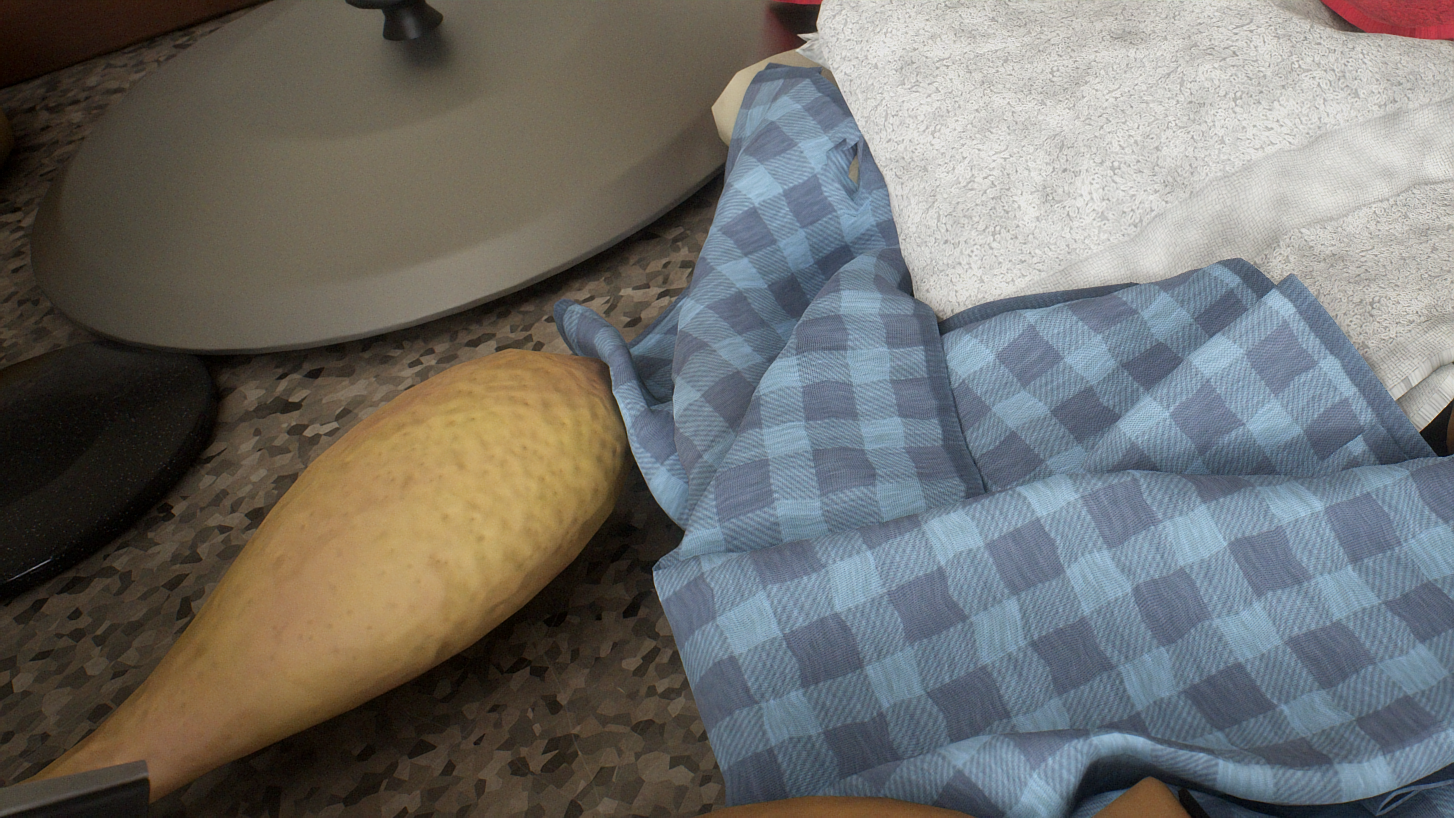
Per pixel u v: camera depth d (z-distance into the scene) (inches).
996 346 14.25
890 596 11.97
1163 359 13.99
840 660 11.71
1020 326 14.26
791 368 13.93
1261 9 15.54
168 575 14.99
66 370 17.40
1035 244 14.90
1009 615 11.84
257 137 18.89
